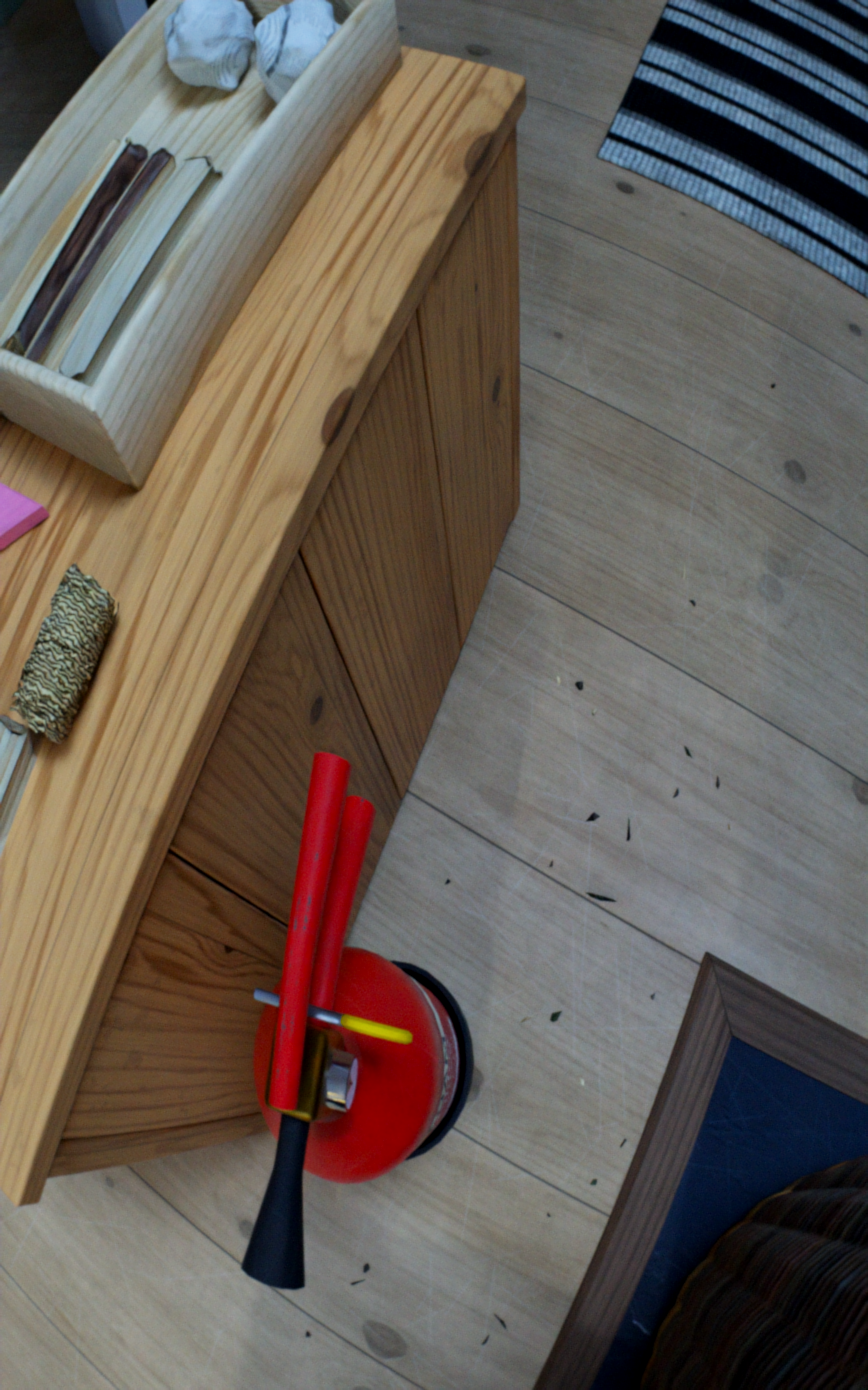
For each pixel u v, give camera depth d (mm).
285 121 335
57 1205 619
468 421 527
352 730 503
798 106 919
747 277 829
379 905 677
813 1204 416
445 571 591
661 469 765
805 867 641
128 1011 322
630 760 688
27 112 1140
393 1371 557
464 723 714
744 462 759
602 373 805
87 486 345
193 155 400
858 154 884
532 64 979
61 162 379
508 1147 607
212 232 320
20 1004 279
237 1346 572
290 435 338
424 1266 584
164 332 315
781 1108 576
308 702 419
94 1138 320
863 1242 305
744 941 631
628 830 670
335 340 350
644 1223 564
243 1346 572
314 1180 614
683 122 913
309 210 379
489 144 385
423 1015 413
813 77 942
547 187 895
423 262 363
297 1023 303
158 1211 614
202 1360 569
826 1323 259
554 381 807
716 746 682
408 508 471
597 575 740
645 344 811
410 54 415
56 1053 272
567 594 738
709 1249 550
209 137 403
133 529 334
